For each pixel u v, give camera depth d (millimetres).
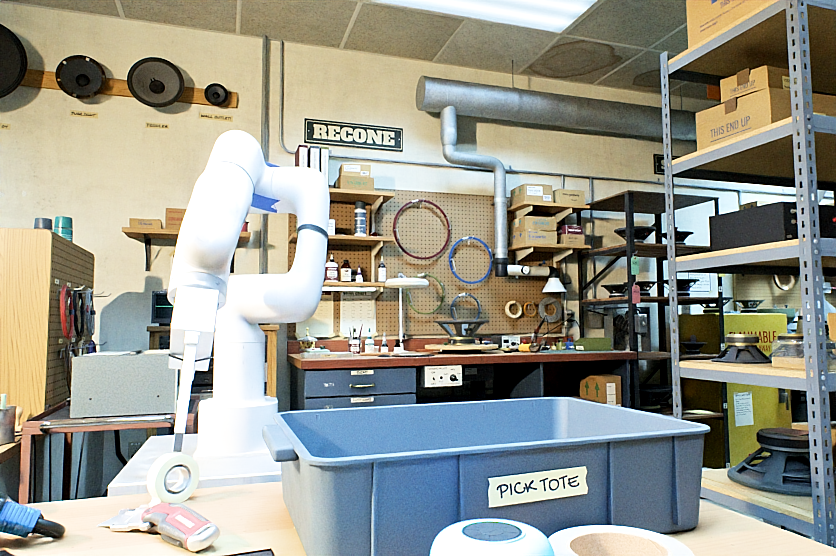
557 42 3729
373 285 3471
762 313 4184
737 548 557
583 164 4329
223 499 727
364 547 488
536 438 846
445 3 3254
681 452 597
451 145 3745
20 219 3174
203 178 870
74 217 3256
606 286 4094
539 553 410
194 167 3473
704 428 604
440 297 3875
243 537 595
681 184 4573
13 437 1738
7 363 1977
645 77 4262
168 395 1796
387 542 494
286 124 3663
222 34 3580
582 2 3254
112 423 1657
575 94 4352
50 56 3276
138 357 1778
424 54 3880
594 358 3408
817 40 2122
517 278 4064
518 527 444
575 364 4043
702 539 581
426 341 3800
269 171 1058
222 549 564
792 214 1941
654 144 4547
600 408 783
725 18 2083
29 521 568
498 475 529
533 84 4245
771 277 4783
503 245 3864
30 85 3218
